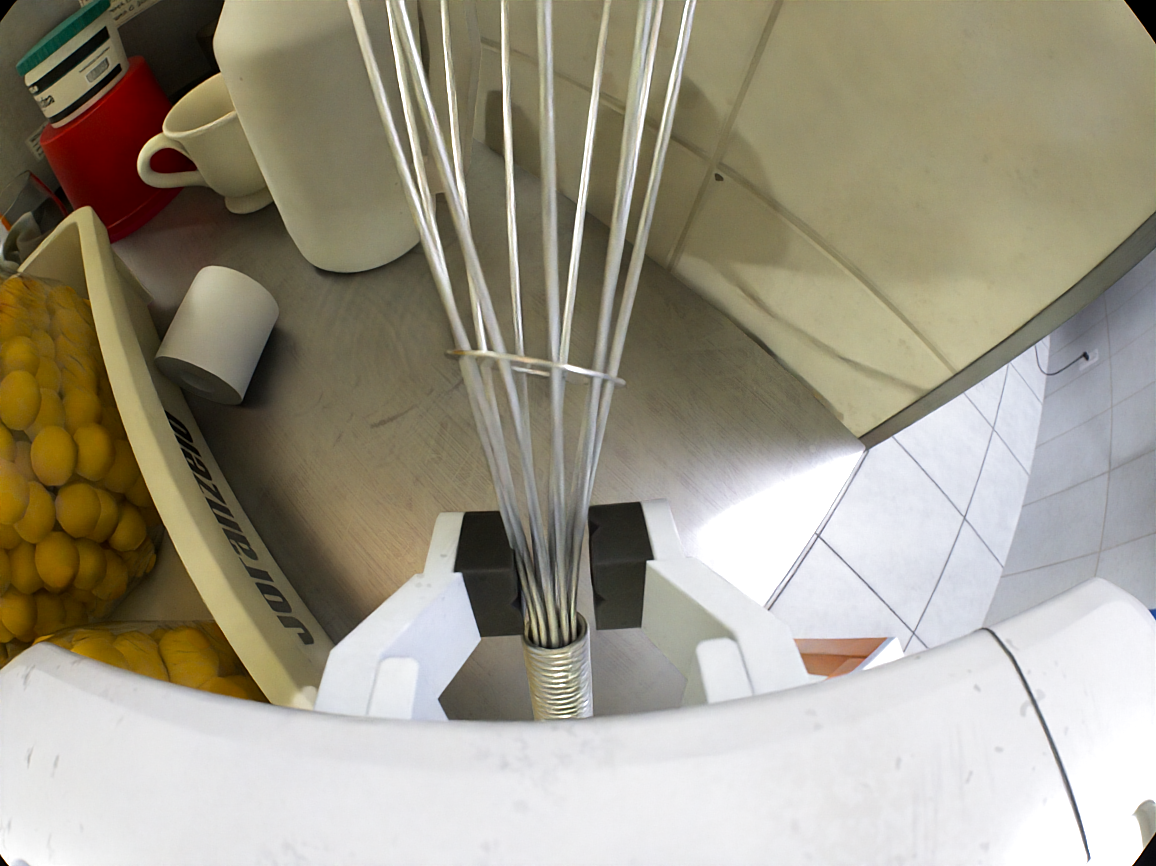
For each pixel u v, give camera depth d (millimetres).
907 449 1322
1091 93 78
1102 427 1028
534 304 325
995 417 1429
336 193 246
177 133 227
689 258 352
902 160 183
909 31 129
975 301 201
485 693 240
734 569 277
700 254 341
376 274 322
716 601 66
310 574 250
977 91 126
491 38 303
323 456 274
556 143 355
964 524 1256
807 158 225
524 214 354
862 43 151
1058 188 123
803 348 330
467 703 237
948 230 189
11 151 212
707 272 350
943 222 188
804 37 170
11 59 129
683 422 306
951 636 1123
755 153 247
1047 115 105
